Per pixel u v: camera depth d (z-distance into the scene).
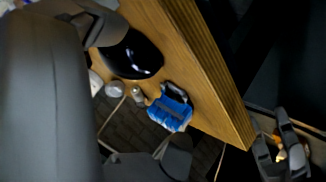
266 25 0.444
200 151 1.617
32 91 0.074
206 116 0.397
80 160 0.076
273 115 0.652
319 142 0.604
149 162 0.124
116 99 1.105
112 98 1.091
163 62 0.330
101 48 0.321
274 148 0.821
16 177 0.063
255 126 0.507
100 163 0.084
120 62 0.305
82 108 0.085
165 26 0.255
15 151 0.066
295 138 0.477
